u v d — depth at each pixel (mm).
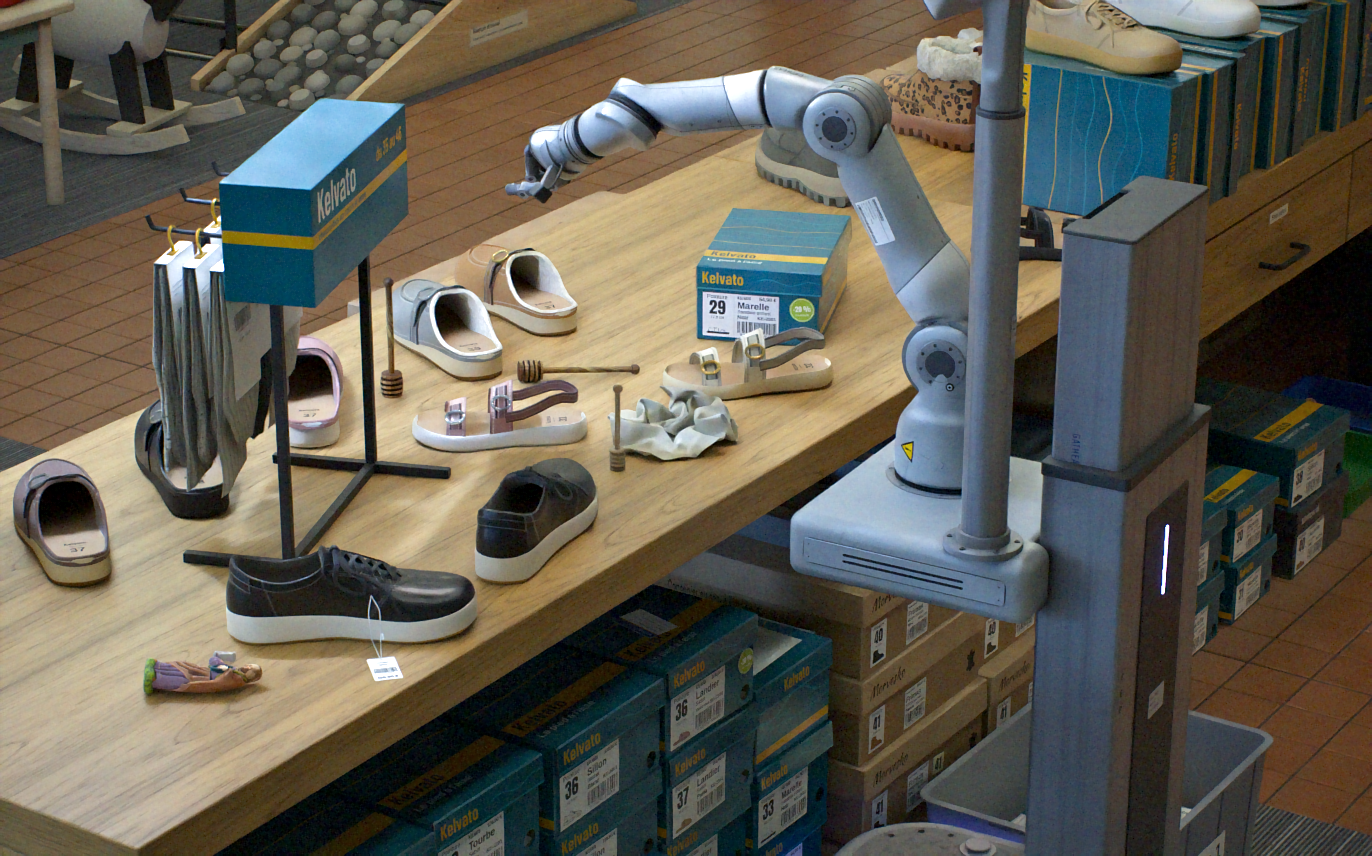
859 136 3579
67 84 7946
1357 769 4818
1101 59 4704
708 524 3743
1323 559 5537
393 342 4037
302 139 3531
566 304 4294
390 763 3569
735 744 3960
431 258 7020
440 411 3956
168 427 3537
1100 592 3541
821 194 4798
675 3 9117
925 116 5100
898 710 4331
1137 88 4641
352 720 3226
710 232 4680
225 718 3228
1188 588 3734
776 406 4033
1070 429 3506
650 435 3913
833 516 3621
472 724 3663
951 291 3615
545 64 8506
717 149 7791
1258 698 5039
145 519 3695
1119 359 3446
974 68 4996
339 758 3220
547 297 4326
